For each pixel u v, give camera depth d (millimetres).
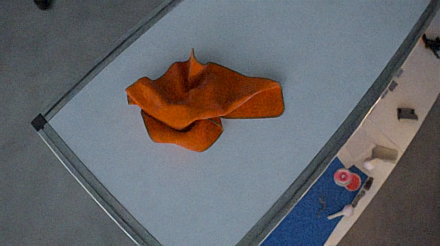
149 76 705
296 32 739
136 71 708
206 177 641
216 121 658
